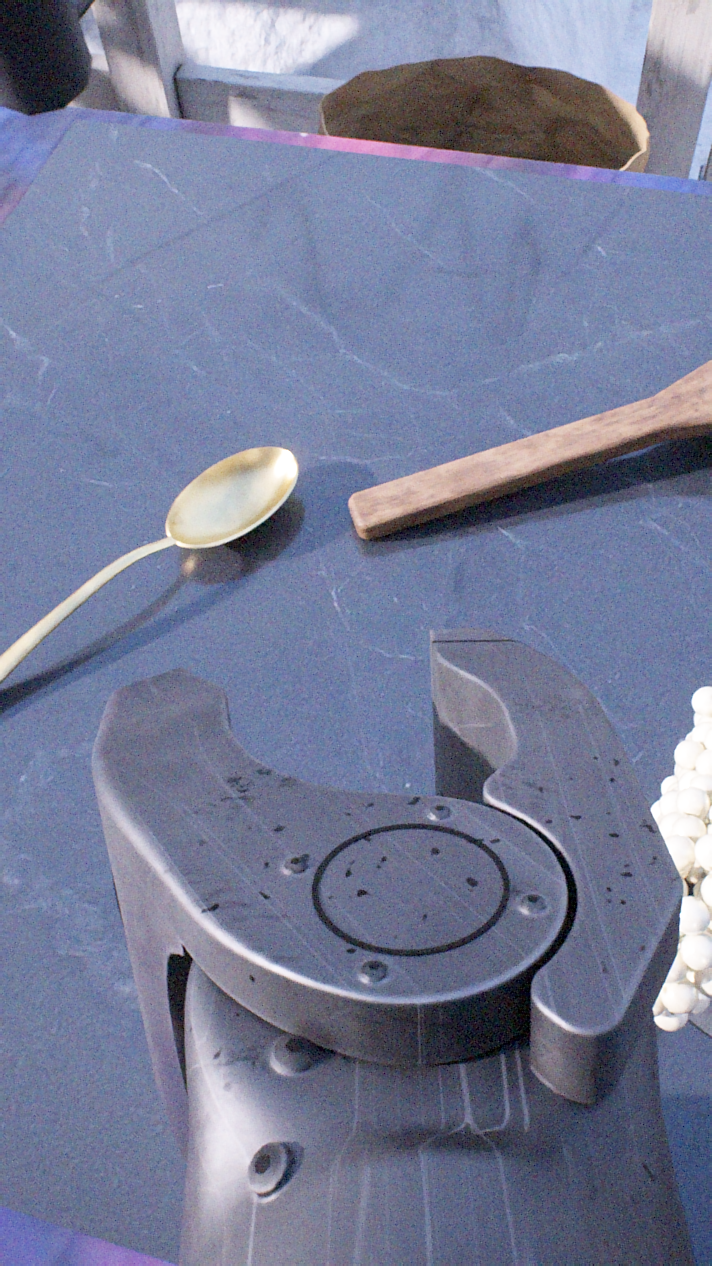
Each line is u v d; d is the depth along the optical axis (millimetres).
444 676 213
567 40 1757
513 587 572
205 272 722
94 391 668
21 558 600
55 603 583
